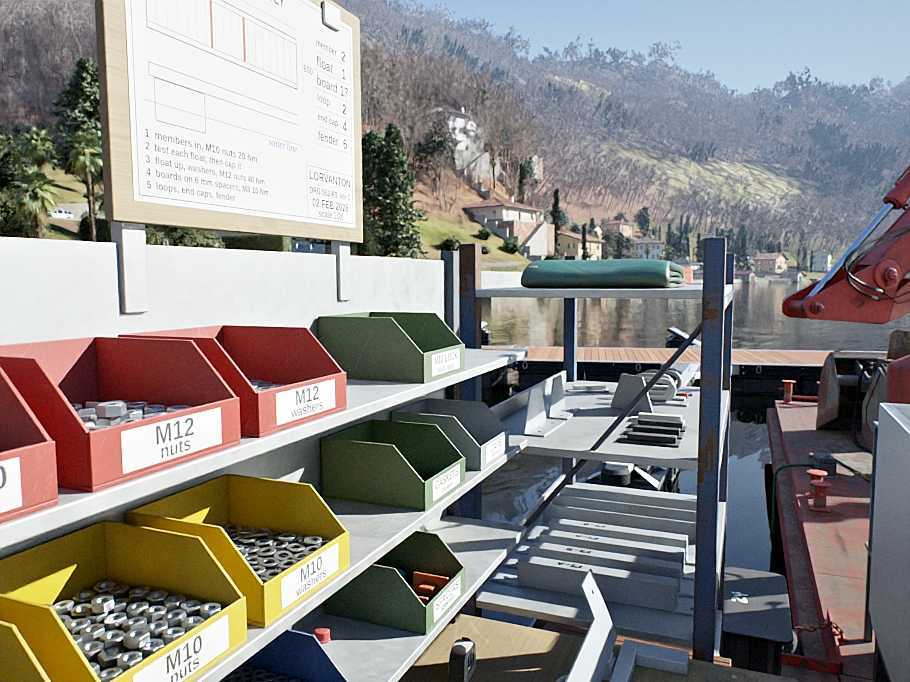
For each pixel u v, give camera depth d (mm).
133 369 646
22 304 601
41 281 617
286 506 808
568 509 2081
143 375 641
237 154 820
